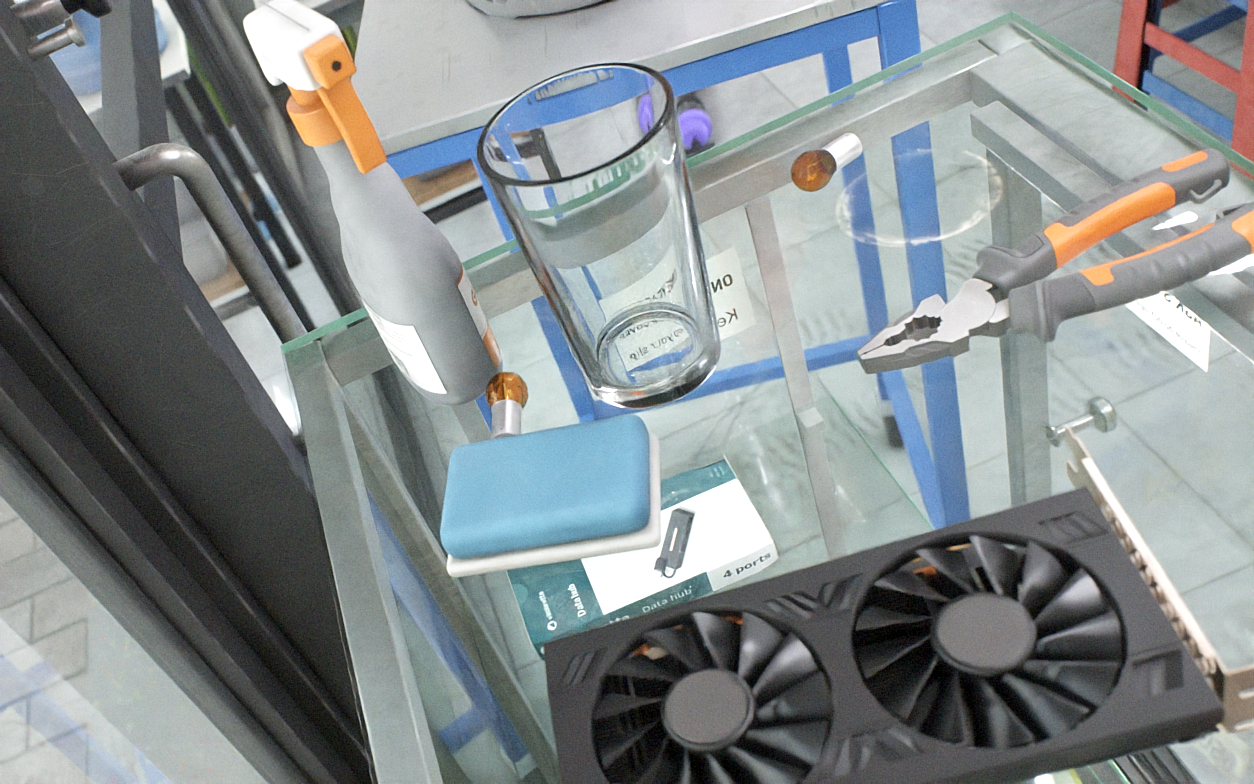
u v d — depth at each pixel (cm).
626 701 46.5
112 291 80.7
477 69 96.8
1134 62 184.5
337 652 108.2
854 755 41.4
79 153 74.3
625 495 54.6
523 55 95.8
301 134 58.1
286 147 288.2
